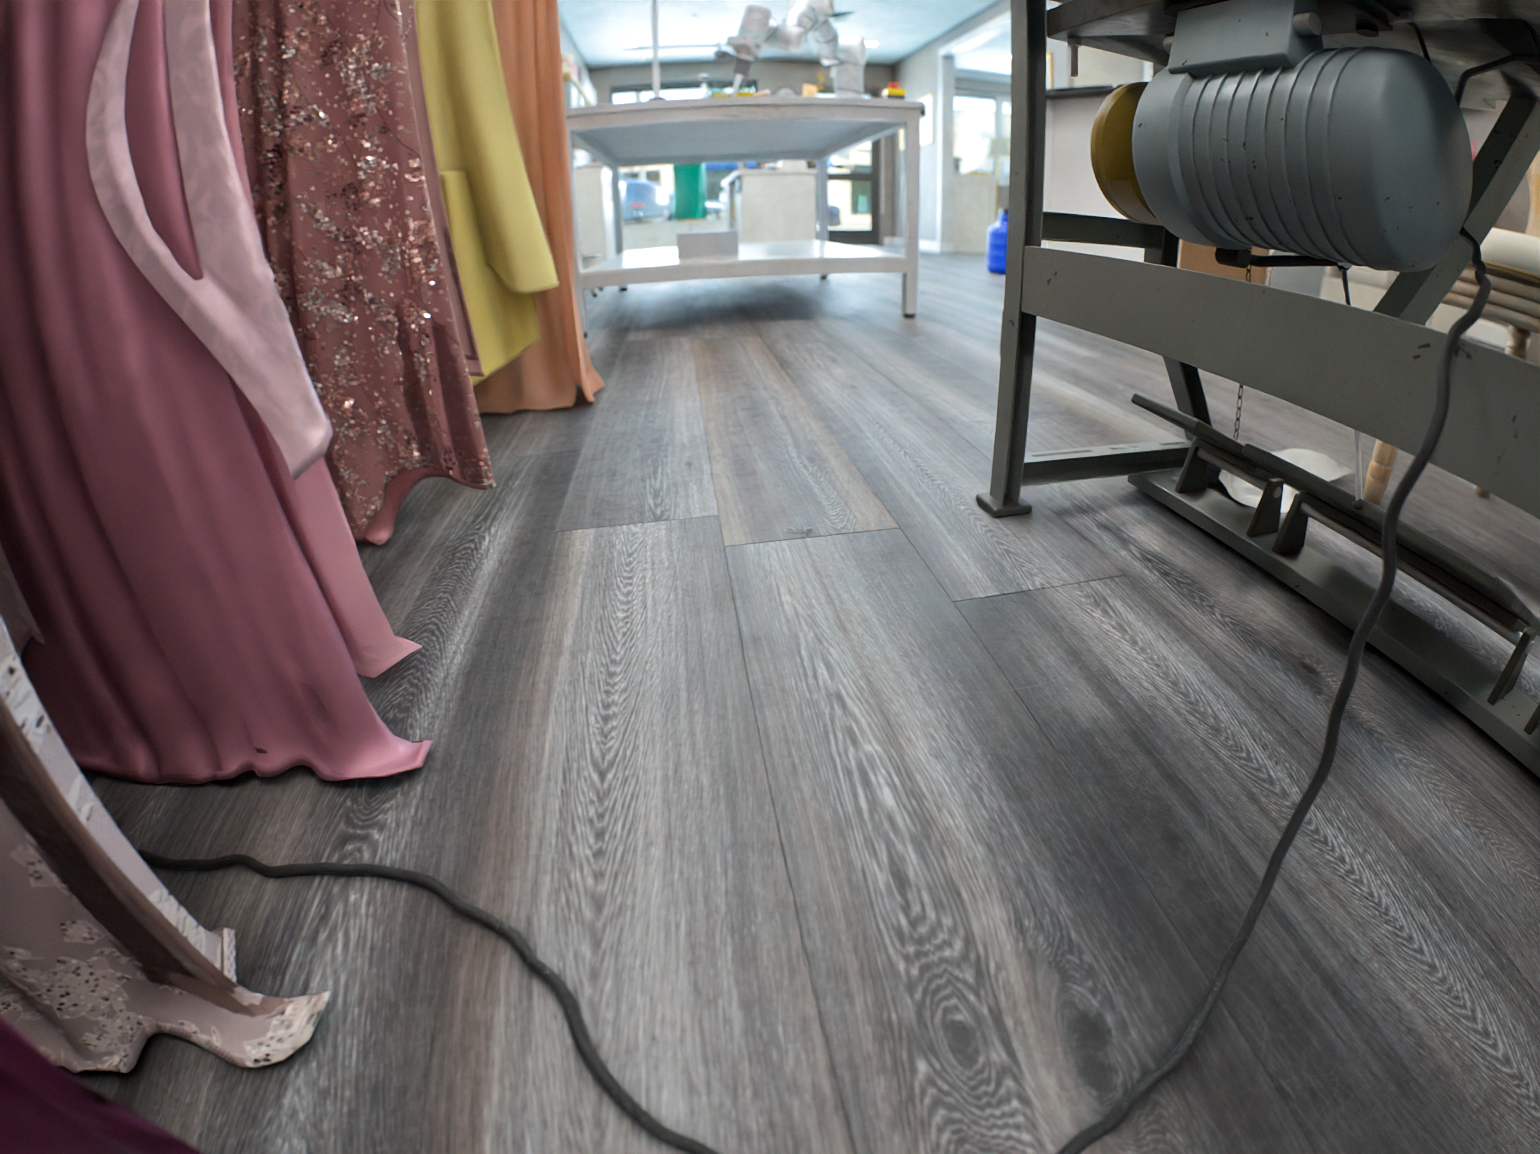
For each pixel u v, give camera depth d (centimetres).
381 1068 25.1
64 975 16.3
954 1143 24.1
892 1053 28.9
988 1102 25.9
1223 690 54.0
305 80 56.7
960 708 54.5
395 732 50.4
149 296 29.2
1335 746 31.9
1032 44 65.7
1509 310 58.7
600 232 464.1
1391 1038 23.1
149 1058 19.6
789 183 500.6
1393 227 32.8
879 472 102.8
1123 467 94.4
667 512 90.7
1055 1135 23.8
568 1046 28.6
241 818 39.2
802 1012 31.3
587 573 75.8
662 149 315.2
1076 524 85.5
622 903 37.6
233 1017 23.8
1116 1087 25.6
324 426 37.3
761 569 76.3
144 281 28.6
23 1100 6.0
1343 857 35.9
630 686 57.5
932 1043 29.3
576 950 34.3
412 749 47.2
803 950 35.0
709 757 49.8
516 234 109.9
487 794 45.2
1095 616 66.0
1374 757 43.8
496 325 120.9
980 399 141.2
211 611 37.9
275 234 62.9
